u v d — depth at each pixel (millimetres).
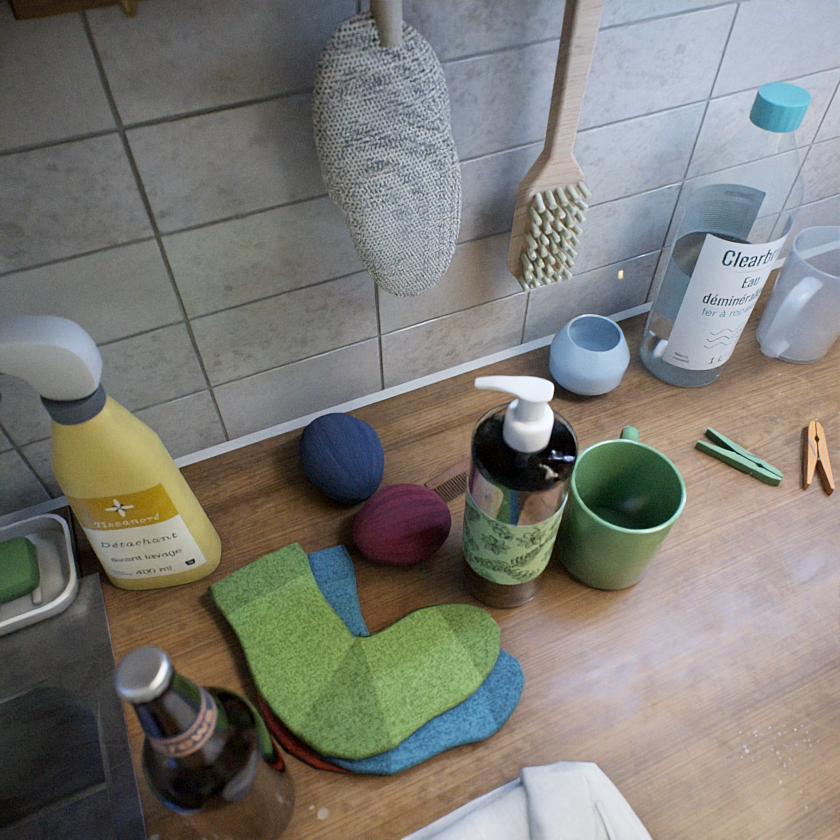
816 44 598
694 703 507
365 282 579
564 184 532
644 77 548
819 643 535
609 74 532
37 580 542
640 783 474
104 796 640
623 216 651
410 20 442
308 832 456
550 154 508
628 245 683
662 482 539
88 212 444
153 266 489
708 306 615
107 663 523
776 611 550
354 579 555
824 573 571
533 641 535
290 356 603
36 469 575
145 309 511
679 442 654
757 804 466
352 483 580
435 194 500
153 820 460
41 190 423
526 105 521
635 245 687
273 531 594
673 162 628
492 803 448
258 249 514
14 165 407
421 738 480
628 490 576
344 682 496
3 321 382
